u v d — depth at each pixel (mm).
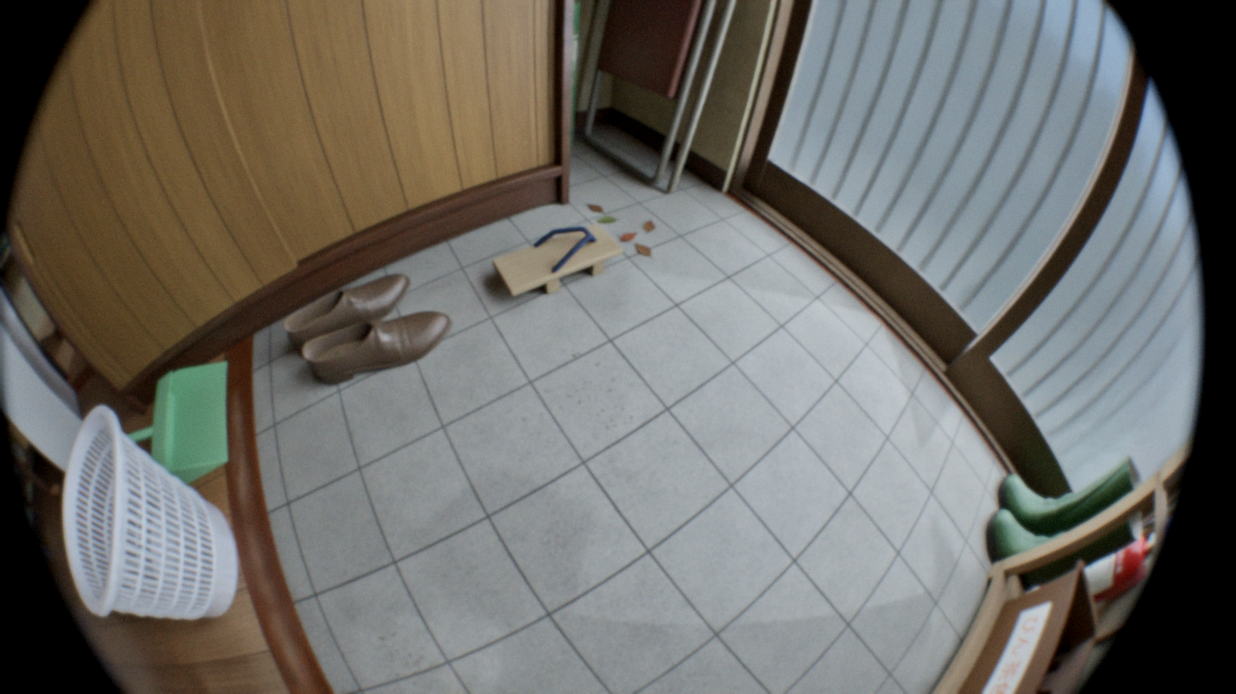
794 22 564
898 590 344
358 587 338
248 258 457
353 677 251
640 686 299
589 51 954
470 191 696
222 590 237
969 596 296
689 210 875
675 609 365
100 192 146
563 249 684
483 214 762
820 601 356
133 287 279
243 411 456
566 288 685
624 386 565
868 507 439
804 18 539
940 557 362
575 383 564
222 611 226
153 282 315
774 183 855
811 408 552
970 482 440
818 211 780
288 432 457
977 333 512
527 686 292
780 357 614
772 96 727
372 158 531
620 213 845
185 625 169
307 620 285
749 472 484
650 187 930
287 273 536
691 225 835
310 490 408
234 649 197
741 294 705
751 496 461
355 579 344
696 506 453
